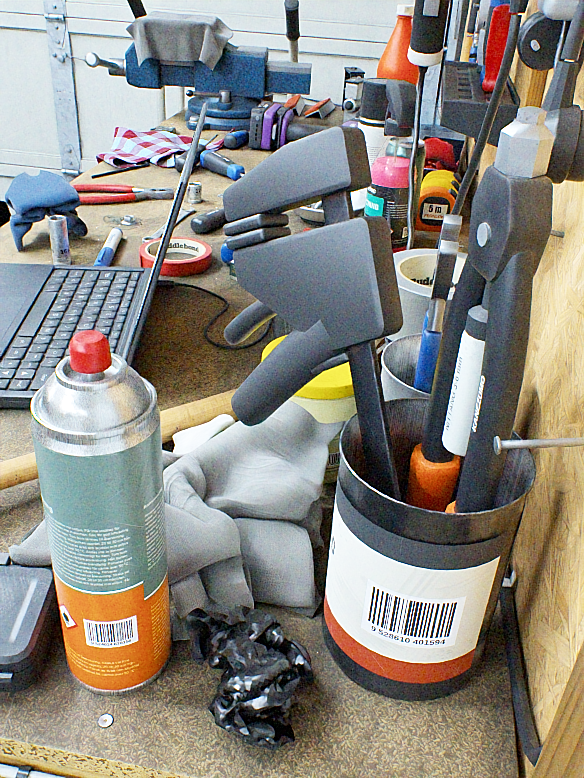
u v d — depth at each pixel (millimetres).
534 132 320
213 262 1022
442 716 446
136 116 2552
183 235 1103
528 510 513
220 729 431
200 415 662
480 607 423
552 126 384
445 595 405
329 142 407
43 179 1009
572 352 451
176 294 928
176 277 973
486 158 1179
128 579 401
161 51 1613
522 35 553
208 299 921
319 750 423
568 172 392
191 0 2334
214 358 797
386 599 415
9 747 423
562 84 382
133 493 375
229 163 1353
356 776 411
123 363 368
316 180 417
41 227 1100
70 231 1093
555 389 482
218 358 798
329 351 437
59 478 363
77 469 357
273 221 454
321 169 413
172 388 741
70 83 2519
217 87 1669
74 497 367
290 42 1911
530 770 414
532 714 427
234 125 1667
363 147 413
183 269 971
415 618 415
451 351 406
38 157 2678
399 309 419
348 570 430
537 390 538
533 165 325
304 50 2340
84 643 425
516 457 436
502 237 334
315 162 415
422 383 510
